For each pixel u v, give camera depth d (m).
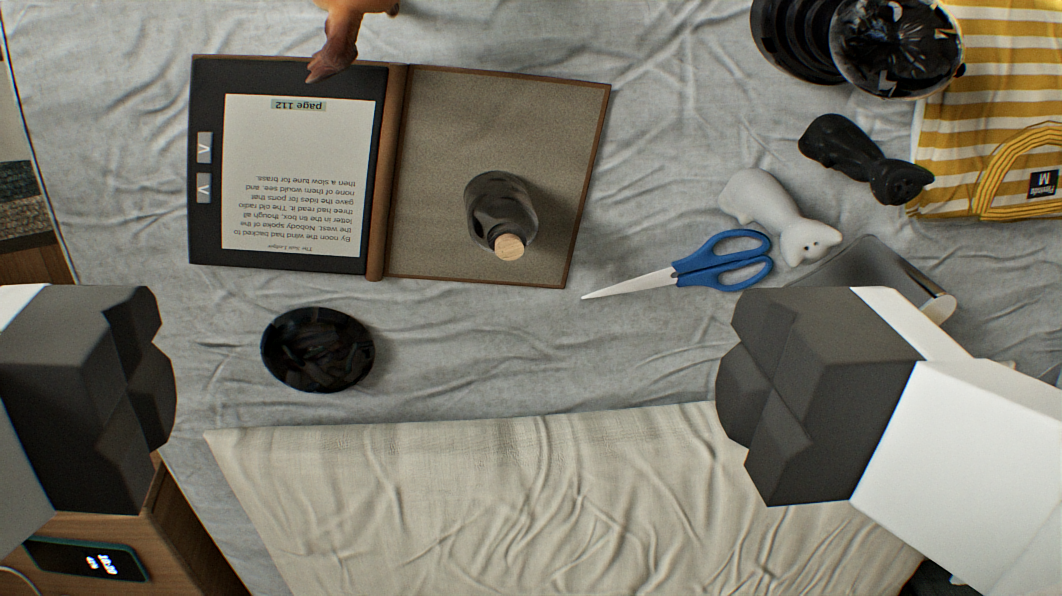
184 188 0.465
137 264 0.490
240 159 0.448
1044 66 0.439
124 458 0.053
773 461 0.061
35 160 0.445
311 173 0.460
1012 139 0.468
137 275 0.495
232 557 0.679
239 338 0.534
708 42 0.453
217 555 0.843
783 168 0.509
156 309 0.062
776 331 0.063
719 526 0.537
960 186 0.489
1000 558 0.050
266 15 0.411
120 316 0.055
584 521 0.520
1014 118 0.459
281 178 0.459
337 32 0.326
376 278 0.507
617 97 0.470
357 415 0.585
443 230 0.502
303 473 0.507
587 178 0.494
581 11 0.435
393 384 0.572
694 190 0.512
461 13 0.428
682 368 0.596
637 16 0.440
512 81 0.451
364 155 0.459
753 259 0.540
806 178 0.515
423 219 0.496
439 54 0.441
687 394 0.612
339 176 0.464
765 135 0.494
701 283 0.546
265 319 0.528
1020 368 0.658
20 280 1.053
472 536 0.517
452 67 0.442
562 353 0.574
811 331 0.058
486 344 0.561
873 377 0.055
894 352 0.055
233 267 0.502
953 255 0.568
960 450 0.052
